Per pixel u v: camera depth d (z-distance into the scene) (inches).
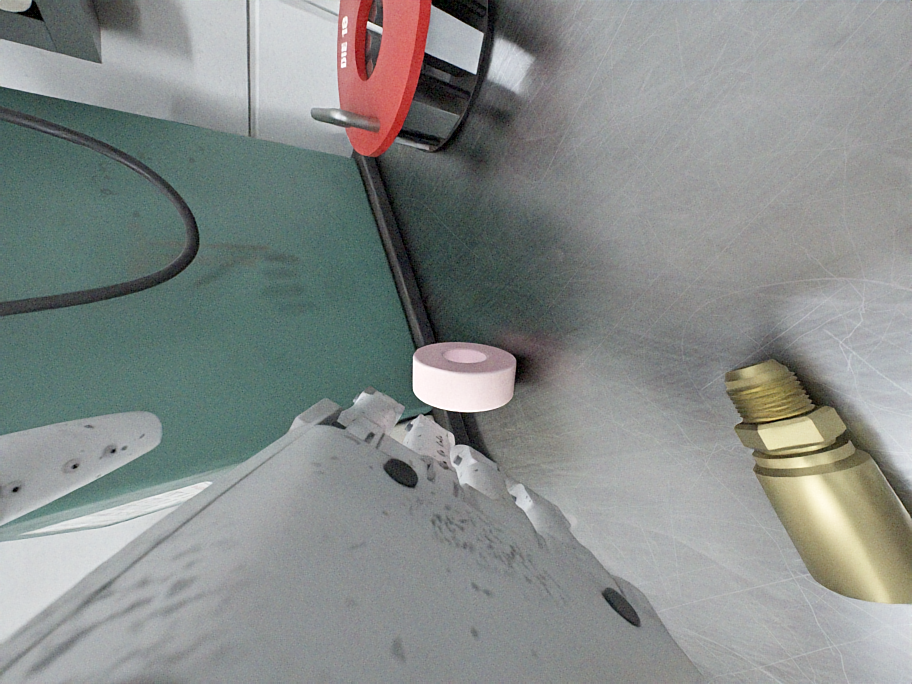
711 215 5.01
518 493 4.13
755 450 4.56
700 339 5.33
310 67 12.79
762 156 4.47
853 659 4.36
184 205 8.22
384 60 8.05
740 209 4.73
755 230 4.63
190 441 7.85
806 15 4.01
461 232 10.13
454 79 9.21
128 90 11.69
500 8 7.82
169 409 7.90
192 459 7.74
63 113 9.38
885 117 3.64
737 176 4.71
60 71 10.70
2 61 10.10
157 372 8.07
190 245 8.25
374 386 10.65
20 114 6.70
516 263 8.42
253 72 12.36
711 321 5.18
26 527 6.96
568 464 7.85
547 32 6.89
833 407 4.23
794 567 4.73
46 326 7.43
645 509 6.44
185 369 8.37
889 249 3.72
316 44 12.19
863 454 3.74
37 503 2.19
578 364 7.28
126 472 7.12
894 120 3.59
